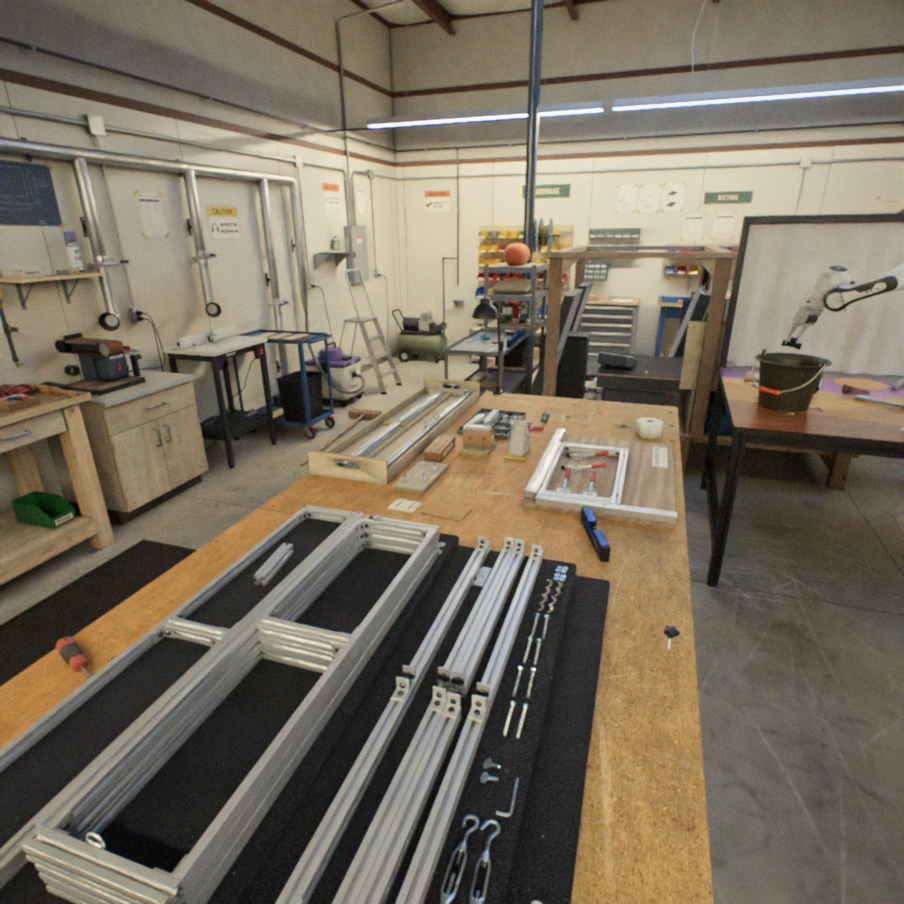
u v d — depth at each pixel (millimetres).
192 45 4224
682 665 1117
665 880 752
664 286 6985
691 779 888
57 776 822
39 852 646
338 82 6068
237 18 4605
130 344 3999
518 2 6237
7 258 3187
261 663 1031
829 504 3740
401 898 666
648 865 769
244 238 4966
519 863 750
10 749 839
